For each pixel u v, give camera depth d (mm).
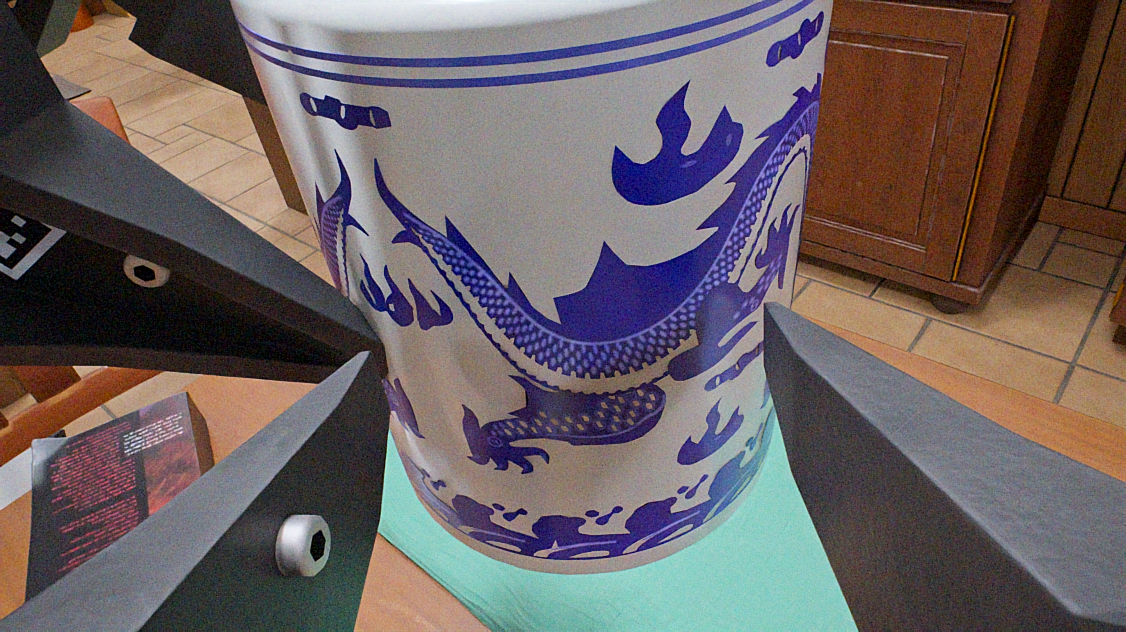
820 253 1742
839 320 1689
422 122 83
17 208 84
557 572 140
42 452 530
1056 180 1786
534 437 115
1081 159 1725
